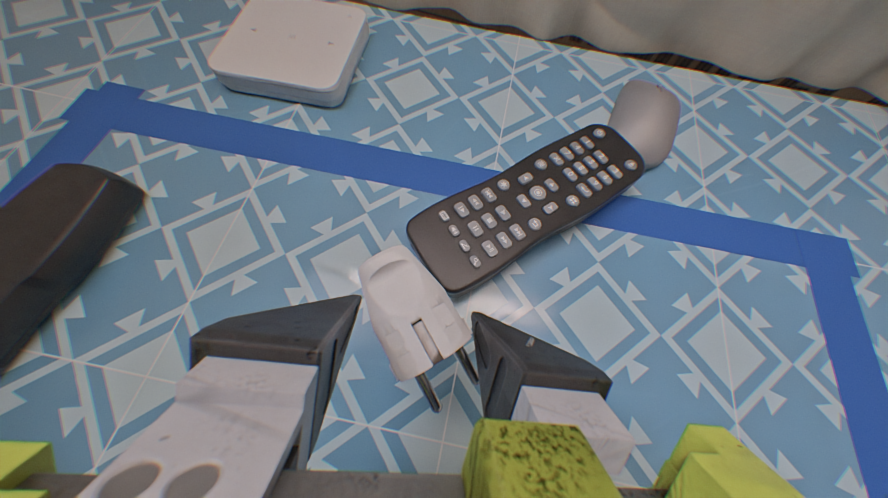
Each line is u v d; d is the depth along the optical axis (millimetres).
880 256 245
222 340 61
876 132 298
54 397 173
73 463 163
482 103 280
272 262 211
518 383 76
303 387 59
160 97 259
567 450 52
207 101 260
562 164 227
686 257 233
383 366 190
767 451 186
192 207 222
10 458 50
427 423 180
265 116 258
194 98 261
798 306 224
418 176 245
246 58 253
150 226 215
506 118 275
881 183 274
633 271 226
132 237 211
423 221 200
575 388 77
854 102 313
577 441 54
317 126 258
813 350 212
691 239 239
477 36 316
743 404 195
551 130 273
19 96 250
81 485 51
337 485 50
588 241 233
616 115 265
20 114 243
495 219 204
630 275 224
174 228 216
